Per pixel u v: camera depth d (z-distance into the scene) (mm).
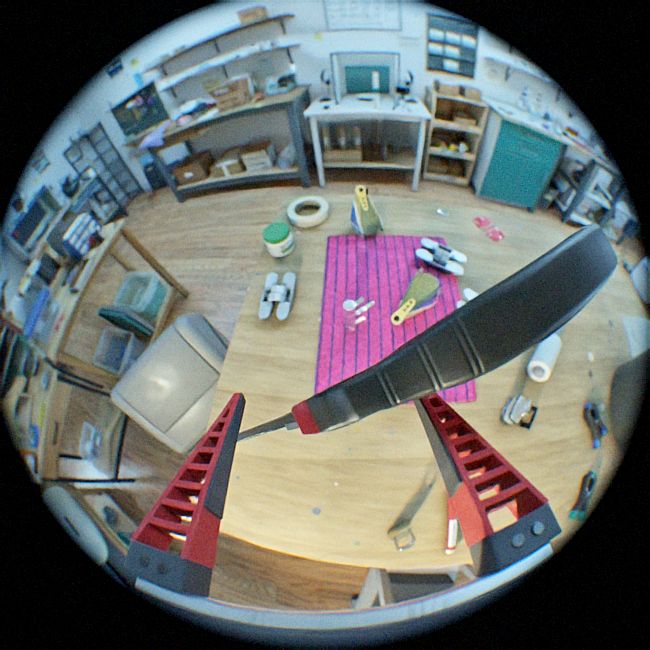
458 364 67
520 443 326
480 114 1273
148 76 1302
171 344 555
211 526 57
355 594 697
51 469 517
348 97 1569
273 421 103
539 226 554
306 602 704
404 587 524
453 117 1413
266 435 409
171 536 54
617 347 338
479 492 58
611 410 274
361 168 2200
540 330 56
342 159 1881
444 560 252
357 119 1897
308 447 392
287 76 1377
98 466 964
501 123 1104
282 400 436
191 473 74
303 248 599
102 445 1033
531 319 57
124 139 1948
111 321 1331
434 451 78
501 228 562
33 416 572
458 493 57
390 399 77
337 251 575
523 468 302
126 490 1057
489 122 1271
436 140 1668
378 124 1905
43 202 1422
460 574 665
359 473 360
